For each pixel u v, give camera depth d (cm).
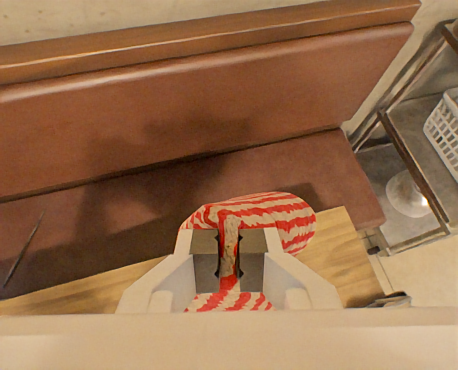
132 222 88.5
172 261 9.4
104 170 83.6
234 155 99.9
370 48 69.6
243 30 59.7
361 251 61.7
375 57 73.1
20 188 79.8
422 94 116.2
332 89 80.0
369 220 93.9
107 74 56.7
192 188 94.1
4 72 53.0
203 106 71.1
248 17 61.1
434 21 81.0
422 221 122.4
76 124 64.4
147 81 59.4
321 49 65.3
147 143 78.0
